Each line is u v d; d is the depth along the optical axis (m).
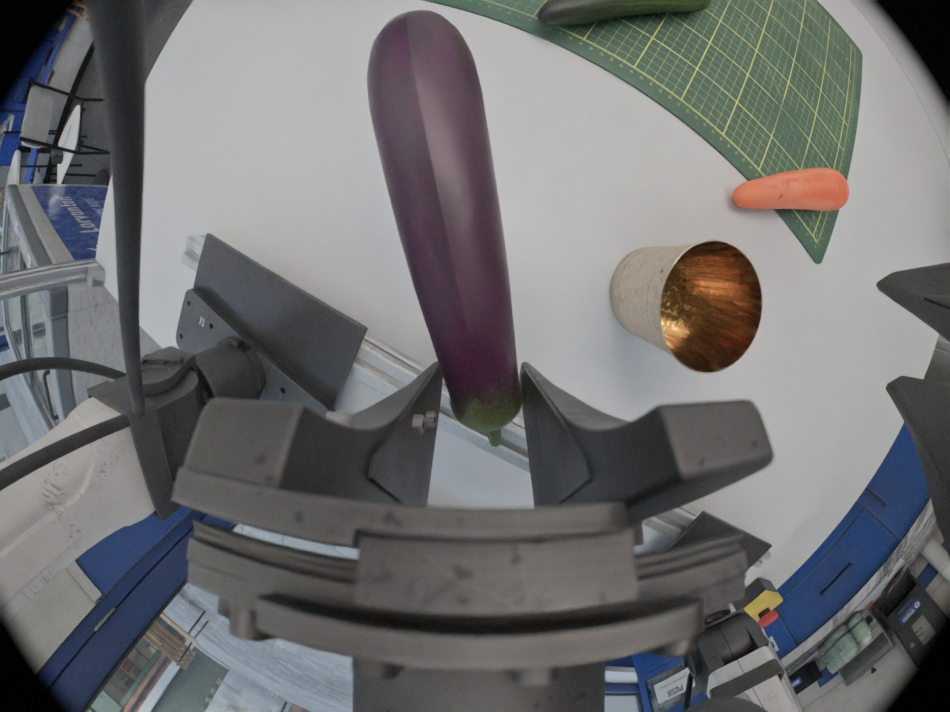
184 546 0.630
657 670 0.773
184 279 0.272
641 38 0.168
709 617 0.225
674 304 0.241
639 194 0.219
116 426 0.086
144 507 0.107
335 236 0.250
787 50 0.131
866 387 0.233
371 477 0.061
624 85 0.190
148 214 0.251
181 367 0.151
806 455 0.270
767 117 0.171
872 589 0.268
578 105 0.202
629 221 0.227
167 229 0.256
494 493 0.309
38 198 0.302
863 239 0.184
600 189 0.222
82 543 0.061
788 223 0.201
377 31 0.188
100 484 0.079
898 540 0.272
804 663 0.402
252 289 0.232
